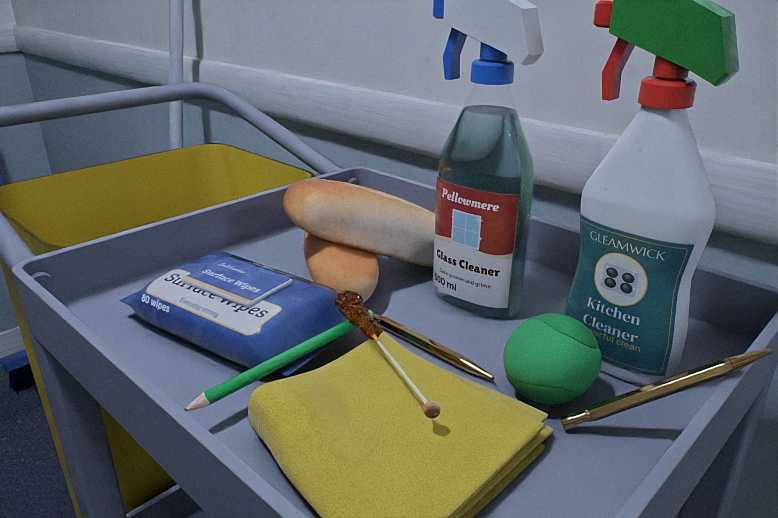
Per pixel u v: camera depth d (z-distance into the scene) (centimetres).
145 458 71.8
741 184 55.0
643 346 45.6
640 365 46.3
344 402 41.6
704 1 38.4
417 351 51.4
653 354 45.5
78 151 169.2
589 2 61.1
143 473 72.4
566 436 42.2
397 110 80.8
